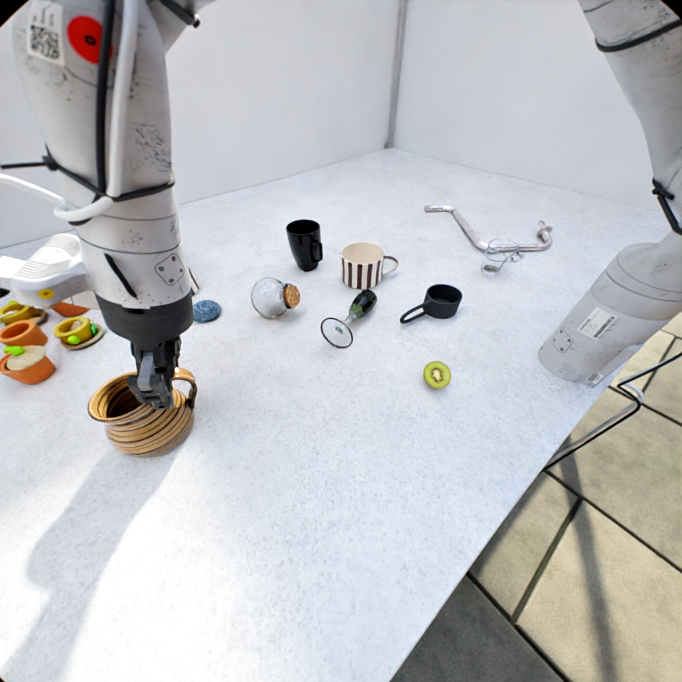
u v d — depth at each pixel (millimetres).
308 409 451
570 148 948
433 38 1092
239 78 926
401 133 1358
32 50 138
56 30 134
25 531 355
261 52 926
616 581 906
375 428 427
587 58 832
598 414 1278
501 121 1050
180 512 362
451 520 348
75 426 445
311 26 971
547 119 957
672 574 913
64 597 313
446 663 799
